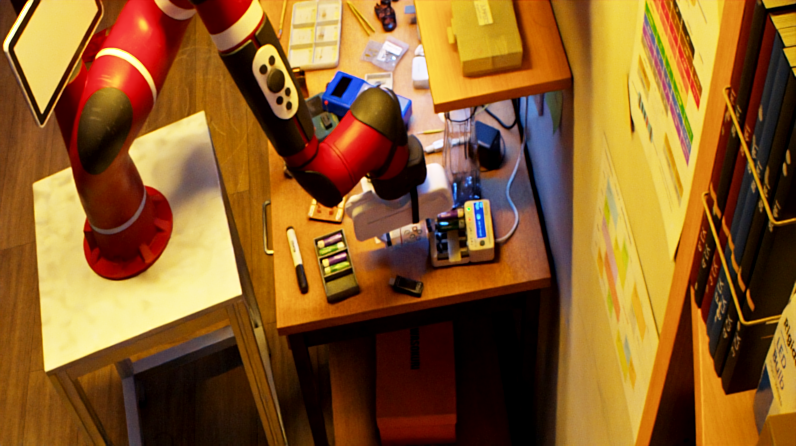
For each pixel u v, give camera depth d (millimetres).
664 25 890
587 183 1364
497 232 1757
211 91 3260
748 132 442
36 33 1547
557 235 1669
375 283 1793
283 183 1966
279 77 1419
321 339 1913
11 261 3204
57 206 2103
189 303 1874
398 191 1636
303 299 1827
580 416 1644
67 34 1624
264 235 2014
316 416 2072
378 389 2251
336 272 1808
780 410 475
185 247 1939
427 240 1798
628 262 1174
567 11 1328
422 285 1747
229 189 3041
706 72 790
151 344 1914
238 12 1367
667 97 919
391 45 2022
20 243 3227
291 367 2688
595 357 1460
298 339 1868
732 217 484
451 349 2236
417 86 1960
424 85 1954
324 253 1838
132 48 1670
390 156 1565
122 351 1914
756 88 422
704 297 550
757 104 425
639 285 1131
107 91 1651
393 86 1990
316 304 1813
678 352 650
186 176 2022
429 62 1447
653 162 1004
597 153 1273
